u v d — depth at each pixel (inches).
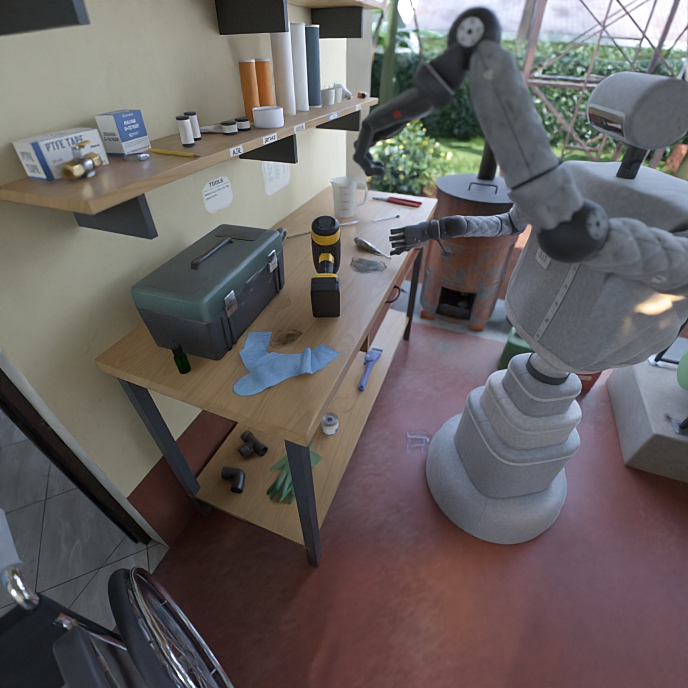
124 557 51.95
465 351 87.86
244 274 34.58
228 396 30.53
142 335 36.89
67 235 29.09
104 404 36.60
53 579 49.21
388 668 42.37
